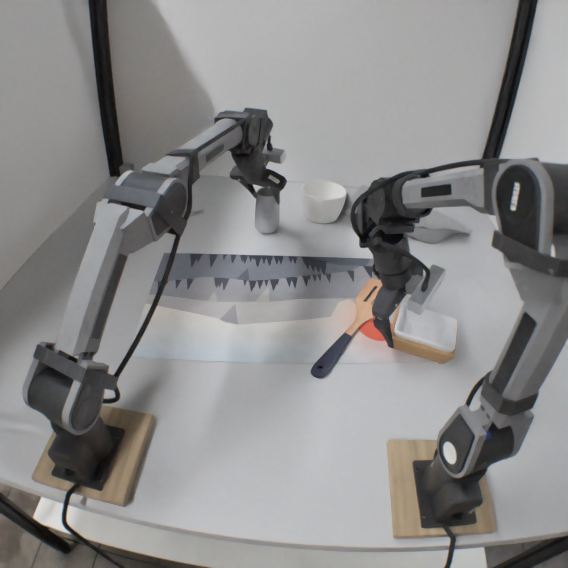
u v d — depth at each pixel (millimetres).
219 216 1045
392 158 1162
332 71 1019
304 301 785
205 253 904
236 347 679
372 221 600
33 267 831
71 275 815
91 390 407
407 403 598
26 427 512
